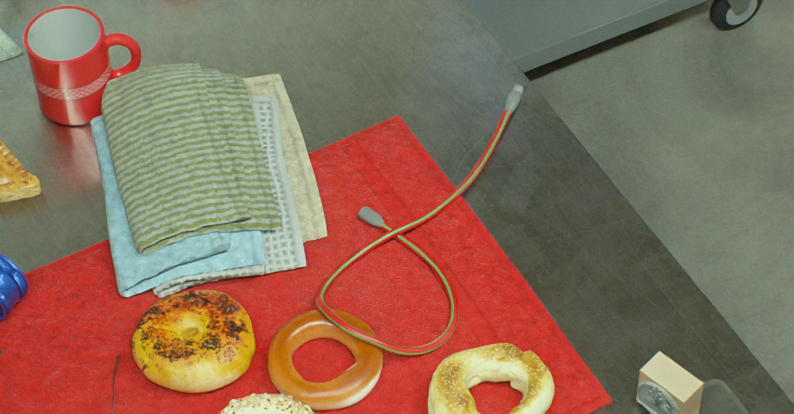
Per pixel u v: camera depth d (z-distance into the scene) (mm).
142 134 1894
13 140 1962
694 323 1802
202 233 1817
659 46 3270
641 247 1859
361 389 1733
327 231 1874
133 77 1950
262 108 1960
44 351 1791
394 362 1775
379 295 1824
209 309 1768
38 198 1913
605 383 1761
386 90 1995
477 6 3125
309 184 1903
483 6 3125
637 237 1867
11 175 1907
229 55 2031
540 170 1923
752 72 3228
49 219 1896
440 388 1715
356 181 1913
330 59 2024
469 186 1912
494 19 3106
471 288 1827
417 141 1945
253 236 1830
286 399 1707
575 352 1778
